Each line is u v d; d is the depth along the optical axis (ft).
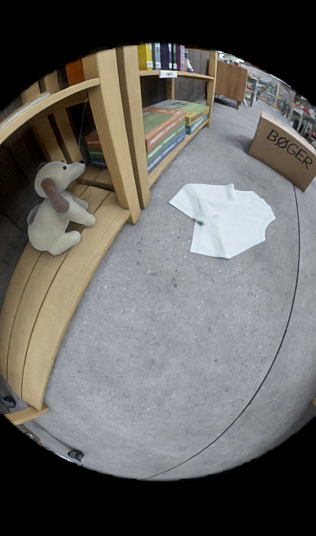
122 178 1.077
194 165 2.015
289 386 0.992
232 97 2.994
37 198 1.336
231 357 1.248
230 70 1.435
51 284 1.261
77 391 1.119
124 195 1.260
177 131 1.581
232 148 2.243
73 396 1.088
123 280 1.512
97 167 1.696
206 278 1.503
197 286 1.482
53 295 1.203
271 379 1.095
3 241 1.073
